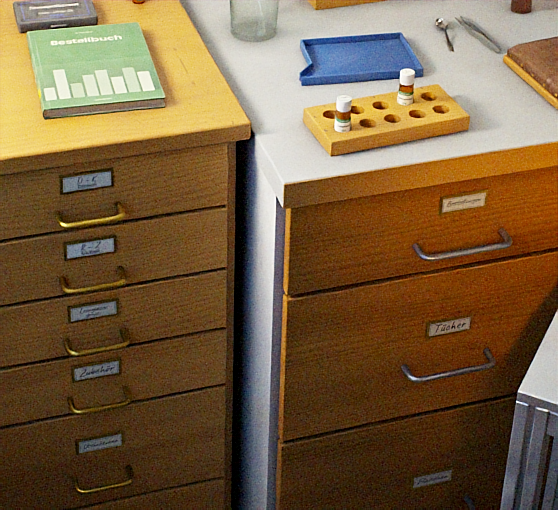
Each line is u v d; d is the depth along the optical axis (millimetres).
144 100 1898
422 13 2215
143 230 1936
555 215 2009
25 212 1863
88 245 1917
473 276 2019
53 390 2028
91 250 1923
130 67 1968
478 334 2081
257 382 2093
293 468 2102
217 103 1925
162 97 1902
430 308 2024
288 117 1939
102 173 1866
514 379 2153
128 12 2143
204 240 1977
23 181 1838
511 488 1790
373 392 2074
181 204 1934
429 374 2048
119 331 2012
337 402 2061
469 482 2241
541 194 1980
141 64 1976
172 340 2051
